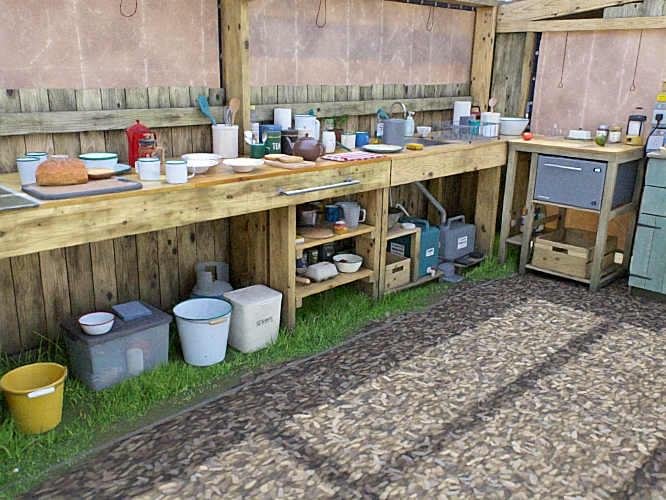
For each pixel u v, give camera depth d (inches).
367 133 148.05
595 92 173.57
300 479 85.62
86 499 81.18
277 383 110.75
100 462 88.48
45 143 108.34
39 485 83.69
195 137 129.09
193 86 126.32
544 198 163.52
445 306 147.79
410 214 187.92
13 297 110.12
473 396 107.93
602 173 152.03
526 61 183.48
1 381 93.81
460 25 187.44
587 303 151.82
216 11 127.97
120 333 106.37
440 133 181.33
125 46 116.15
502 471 88.29
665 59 160.33
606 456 92.67
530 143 163.08
